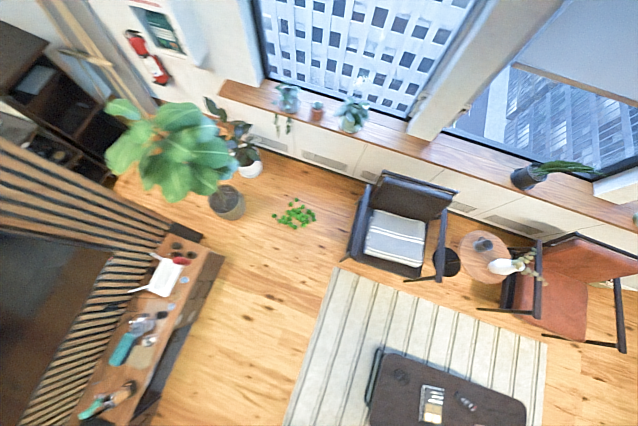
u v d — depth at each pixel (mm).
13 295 814
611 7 824
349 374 1925
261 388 1890
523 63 1109
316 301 2106
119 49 2033
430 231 2322
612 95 1075
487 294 2140
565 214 1707
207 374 1914
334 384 1901
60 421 1296
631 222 1558
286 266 2199
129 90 2415
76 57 1982
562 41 976
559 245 1635
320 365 1944
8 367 865
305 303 2100
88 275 1100
